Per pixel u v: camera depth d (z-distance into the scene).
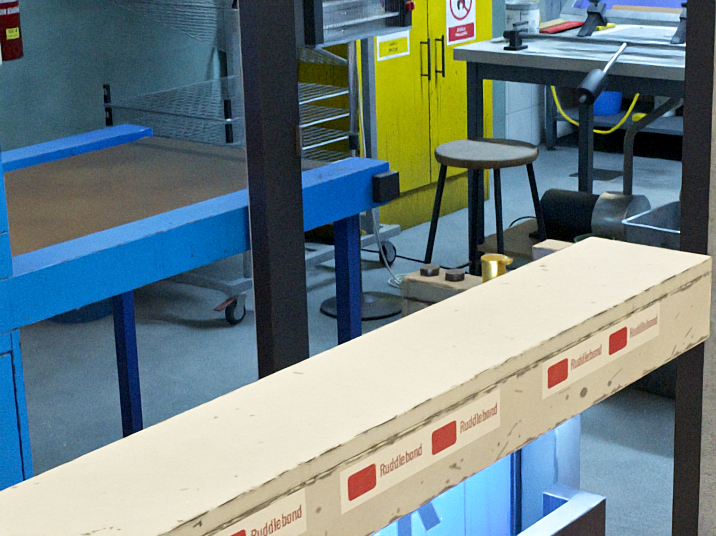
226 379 4.645
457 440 0.959
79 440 4.225
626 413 4.285
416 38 6.057
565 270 1.178
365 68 5.462
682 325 1.179
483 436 0.983
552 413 1.046
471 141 4.847
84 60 5.369
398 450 0.911
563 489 1.273
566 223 5.163
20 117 5.191
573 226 5.149
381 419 0.901
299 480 0.844
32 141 5.247
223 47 5.892
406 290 1.339
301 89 6.001
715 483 2.535
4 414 2.692
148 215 3.099
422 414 0.926
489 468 1.280
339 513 0.877
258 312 3.120
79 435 4.259
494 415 0.988
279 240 3.077
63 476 0.837
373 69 5.473
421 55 6.100
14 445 2.721
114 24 5.450
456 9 6.232
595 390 1.088
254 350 4.889
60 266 2.740
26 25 5.151
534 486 1.301
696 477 2.553
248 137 3.020
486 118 6.521
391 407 0.919
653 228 4.246
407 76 6.050
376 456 0.895
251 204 3.059
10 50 4.913
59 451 4.155
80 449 4.164
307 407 0.923
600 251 1.225
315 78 5.942
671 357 1.172
